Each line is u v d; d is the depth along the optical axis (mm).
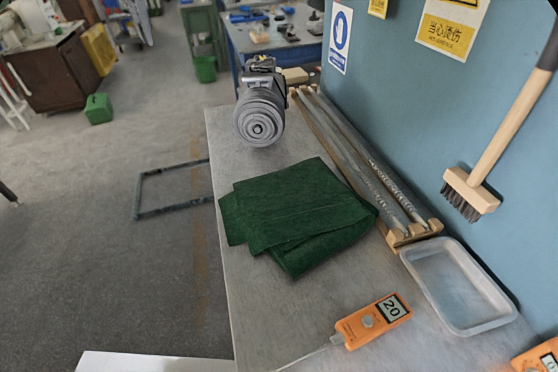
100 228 1701
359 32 676
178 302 1324
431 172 535
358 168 623
